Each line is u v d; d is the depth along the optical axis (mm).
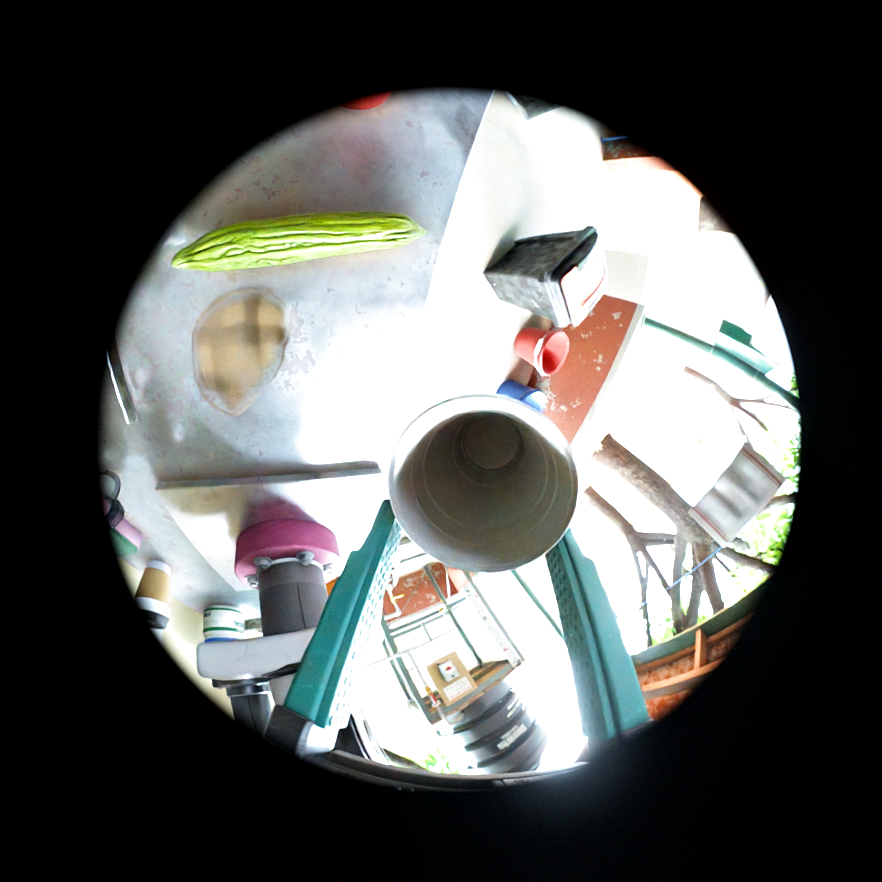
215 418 152
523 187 679
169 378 106
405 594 2454
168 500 138
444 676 1093
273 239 87
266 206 84
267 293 127
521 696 1101
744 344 381
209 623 236
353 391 222
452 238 755
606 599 55
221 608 279
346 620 53
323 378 197
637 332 891
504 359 1331
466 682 1091
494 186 643
